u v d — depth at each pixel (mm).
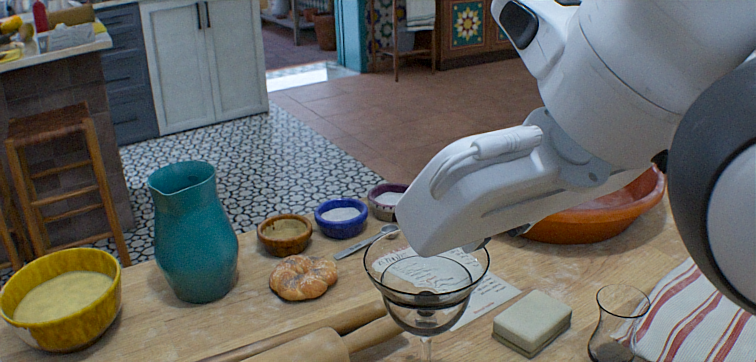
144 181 3100
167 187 739
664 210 932
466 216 309
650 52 244
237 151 3442
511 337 645
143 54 3461
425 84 4581
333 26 5621
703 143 168
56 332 593
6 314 614
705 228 170
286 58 5559
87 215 2476
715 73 240
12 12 3234
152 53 3478
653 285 746
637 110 262
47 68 2154
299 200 2842
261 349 632
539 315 660
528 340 626
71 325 600
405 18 4952
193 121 3798
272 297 756
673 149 191
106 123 2380
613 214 775
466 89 4436
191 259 698
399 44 4694
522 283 768
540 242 860
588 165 342
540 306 675
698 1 215
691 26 223
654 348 625
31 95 2157
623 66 254
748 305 168
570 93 283
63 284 707
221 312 727
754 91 153
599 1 265
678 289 694
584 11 273
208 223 703
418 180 321
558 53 288
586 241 837
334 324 671
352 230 882
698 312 648
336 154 3348
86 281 715
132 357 646
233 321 711
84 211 2383
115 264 696
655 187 837
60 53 1885
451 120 3811
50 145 2276
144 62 3472
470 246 408
